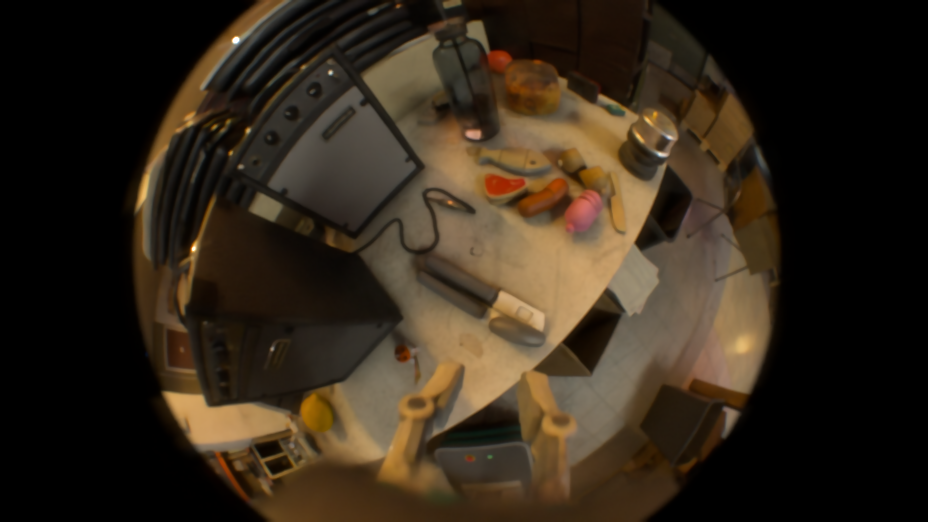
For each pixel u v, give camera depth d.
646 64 0.330
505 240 0.274
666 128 0.118
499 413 0.843
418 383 0.255
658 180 0.211
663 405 0.421
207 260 0.055
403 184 0.332
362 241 0.354
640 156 0.194
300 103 0.123
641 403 0.566
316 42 0.167
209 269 0.055
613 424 0.594
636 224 0.217
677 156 0.780
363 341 0.234
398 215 0.342
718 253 0.513
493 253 0.275
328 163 0.208
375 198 0.315
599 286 0.219
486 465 0.550
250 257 0.103
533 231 0.266
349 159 0.228
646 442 0.409
